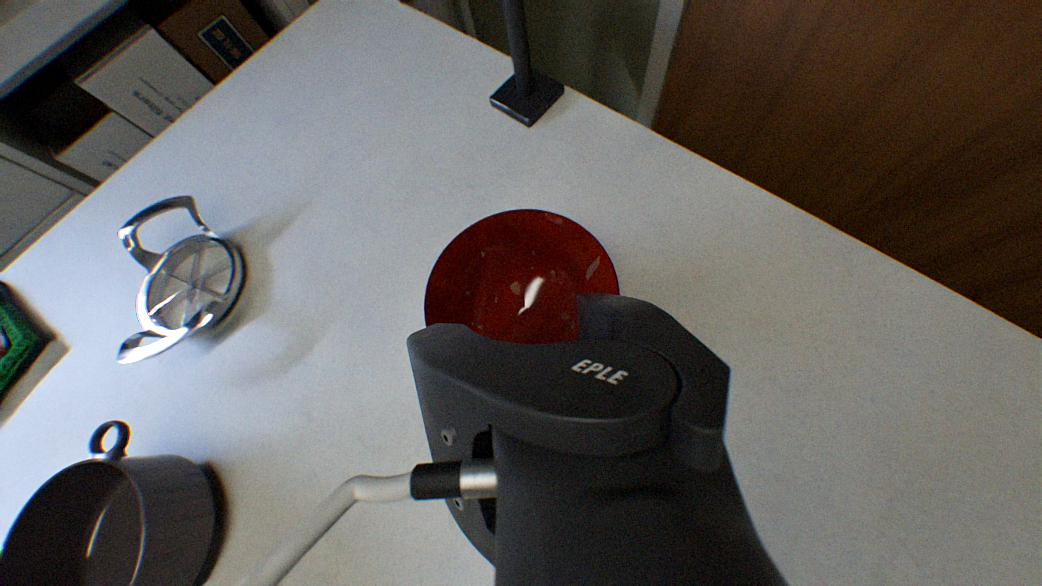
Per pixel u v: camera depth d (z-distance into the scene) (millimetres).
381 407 311
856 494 241
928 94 496
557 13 839
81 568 282
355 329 339
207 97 487
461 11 1030
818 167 685
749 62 630
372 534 279
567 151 367
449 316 273
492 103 394
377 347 329
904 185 604
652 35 718
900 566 225
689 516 69
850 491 242
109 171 705
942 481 236
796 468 251
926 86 491
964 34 431
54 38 528
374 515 284
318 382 327
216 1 677
